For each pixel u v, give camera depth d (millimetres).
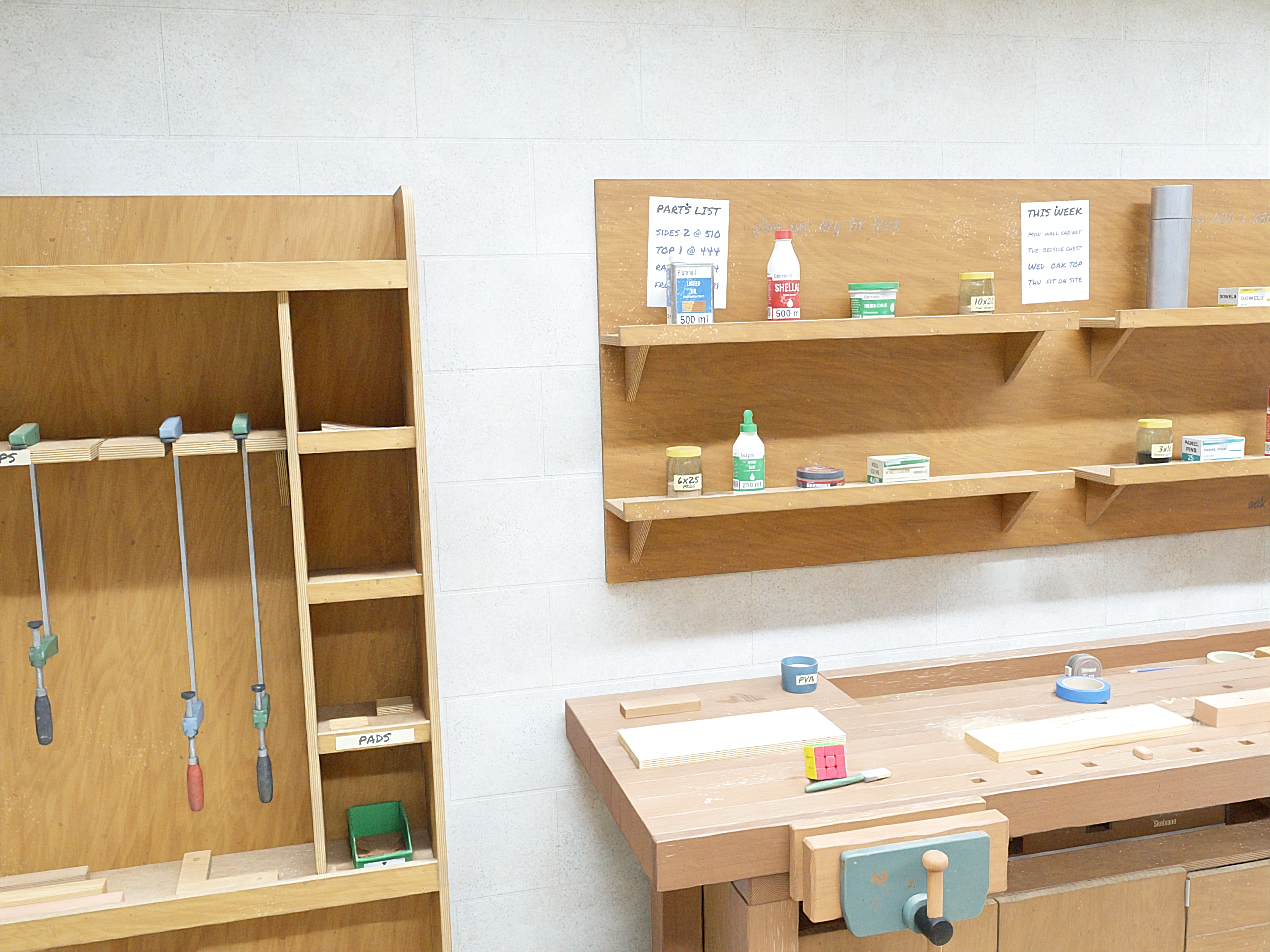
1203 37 2718
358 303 2299
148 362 2217
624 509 2326
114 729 2291
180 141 2200
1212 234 2770
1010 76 2609
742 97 2461
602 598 2531
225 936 2400
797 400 2560
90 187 2172
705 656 2610
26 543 2206
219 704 2335
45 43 2122
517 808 2546
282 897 2169
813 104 2502
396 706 2332
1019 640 2811
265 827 2391
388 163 2300
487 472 2431
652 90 2411
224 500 2285
